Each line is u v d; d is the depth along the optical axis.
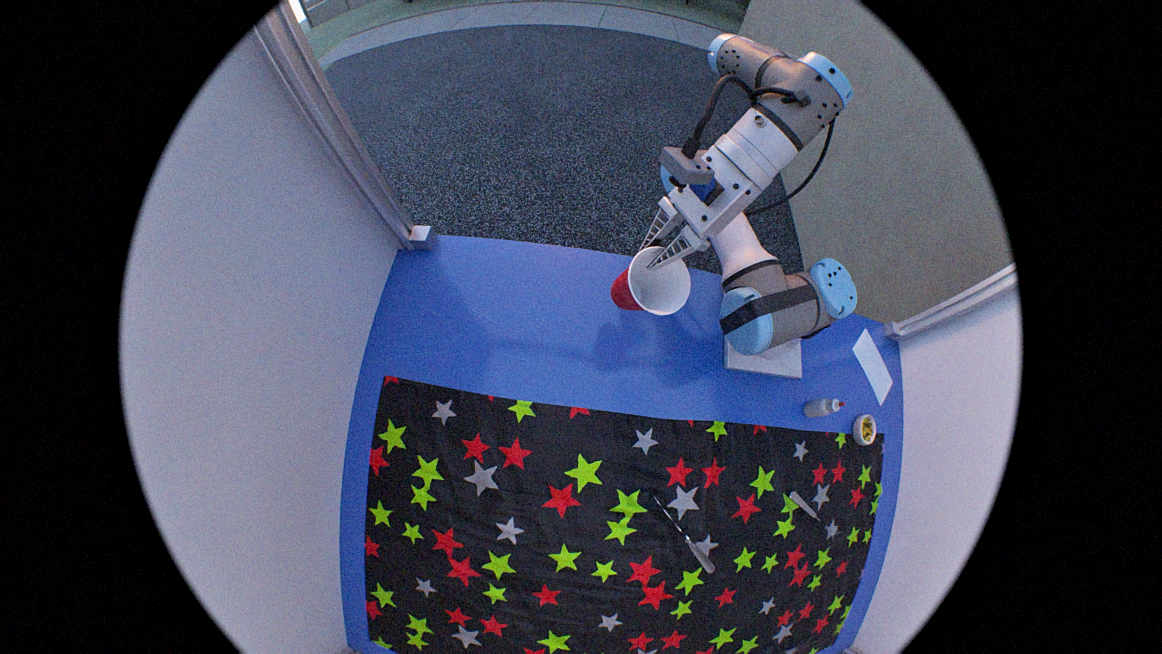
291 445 0.325
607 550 0.439
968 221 0.391
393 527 0.433
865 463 0.473
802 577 0.410
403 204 1.618
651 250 0.345
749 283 0.348
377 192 0.404
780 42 1.357
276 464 0.289
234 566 0.162
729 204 0.255
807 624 0.371
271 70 0.136
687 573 0.426
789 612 0.387
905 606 0.242
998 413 0.185
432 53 2.258
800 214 1.588
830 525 0.439
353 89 2.114
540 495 0.461
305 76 0.173
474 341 0.525
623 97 1.953
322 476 0.392
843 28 0.645
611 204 1.632
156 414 0.102
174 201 0.097
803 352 0.537
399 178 1.679
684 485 0.470
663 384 0.514
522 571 0.425
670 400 0.507
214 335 0.189
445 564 0.421
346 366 0.461
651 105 1.937
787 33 1.216
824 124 0.171
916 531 0.334
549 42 2.271
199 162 0.110
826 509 0.450
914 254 0.715
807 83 0.149
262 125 0.172
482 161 1.710
